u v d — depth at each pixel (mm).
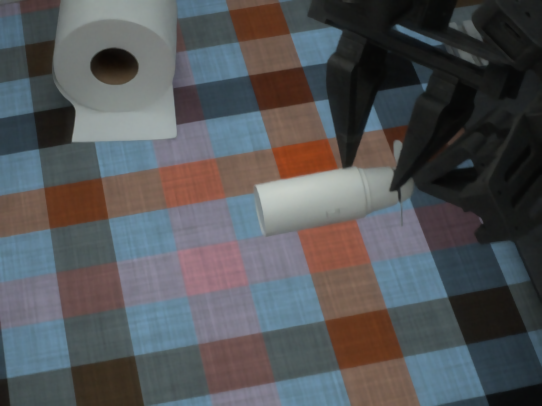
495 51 945
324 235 1346
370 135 1438
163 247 1344
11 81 1518
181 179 1405
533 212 1306
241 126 1454
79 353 1260
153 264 1330
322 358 1246
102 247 1347
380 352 1248
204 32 1560
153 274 1321
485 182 830
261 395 1221
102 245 1349
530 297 1284
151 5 1425
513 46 833
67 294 1308
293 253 1332
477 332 1259
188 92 1493
